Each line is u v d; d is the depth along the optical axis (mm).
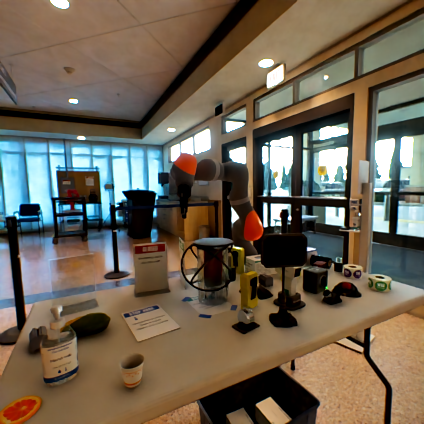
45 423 507
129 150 8850
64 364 607
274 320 868
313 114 3275
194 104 4918
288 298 969
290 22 2530
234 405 1349
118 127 7871
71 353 617
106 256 4746
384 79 2499
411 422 1313
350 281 1245
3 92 5608
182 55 4184
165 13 3183
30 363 686
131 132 8056
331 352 1880
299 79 3514
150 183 9277
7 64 4387
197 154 6627
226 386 640
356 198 2834
